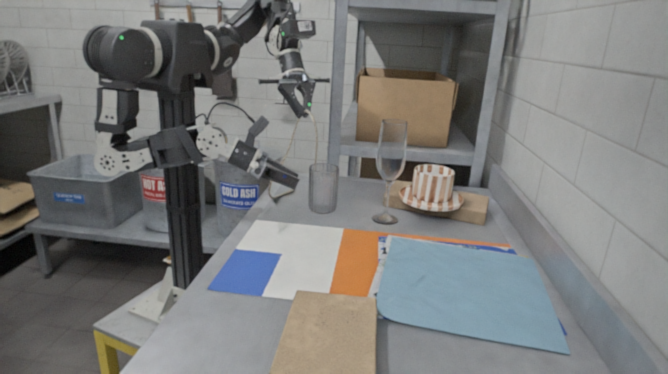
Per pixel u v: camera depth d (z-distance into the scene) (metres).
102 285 2.091
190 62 0.960
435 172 0.990
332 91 1.167
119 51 0.795
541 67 0.942
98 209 1.975
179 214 1.084
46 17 2.175
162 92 0.946
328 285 0.672
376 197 1.055
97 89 0.839
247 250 0.766
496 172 1.097
